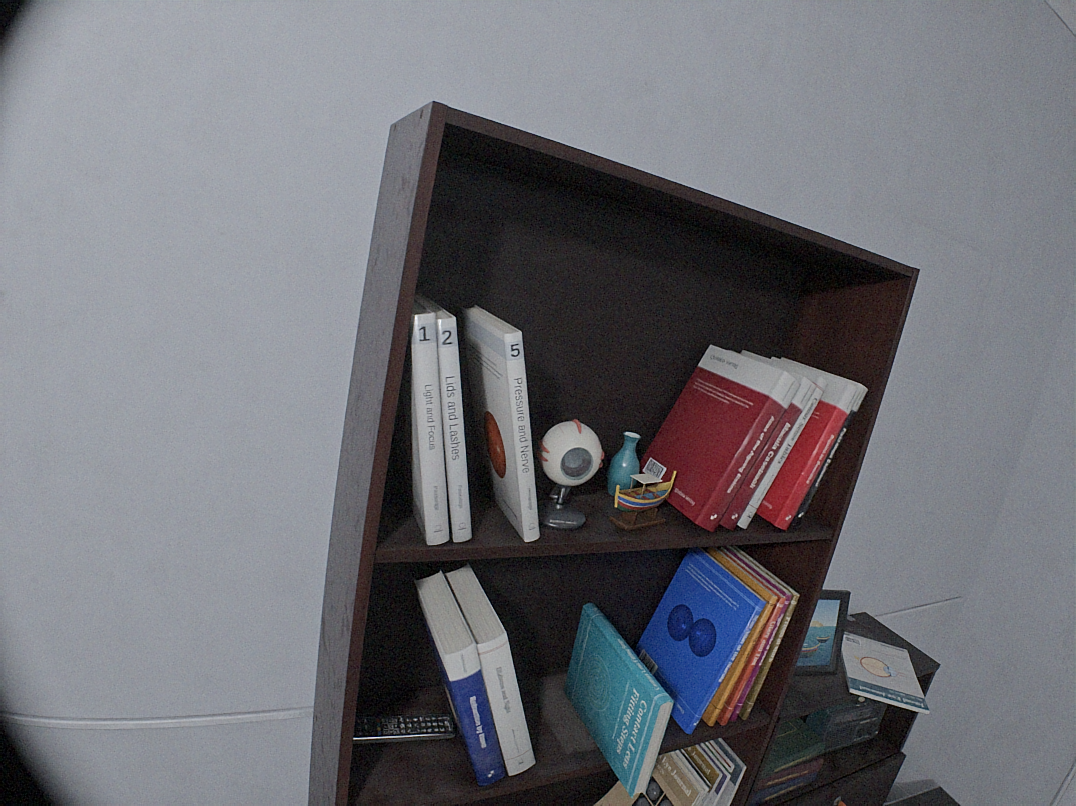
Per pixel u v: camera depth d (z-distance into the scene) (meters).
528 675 1.254
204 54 0.746
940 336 1.716
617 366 1.164
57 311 0.736
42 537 0.787
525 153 0.749
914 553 1.976
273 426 0.921
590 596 1.287
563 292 1.067
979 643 2.231
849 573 1.809
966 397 1.877
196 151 0.774
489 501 0.968
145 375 0.814
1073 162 1.871
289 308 0.889
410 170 0.696
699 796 1.271
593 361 1.135
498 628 0.916
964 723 2.230
